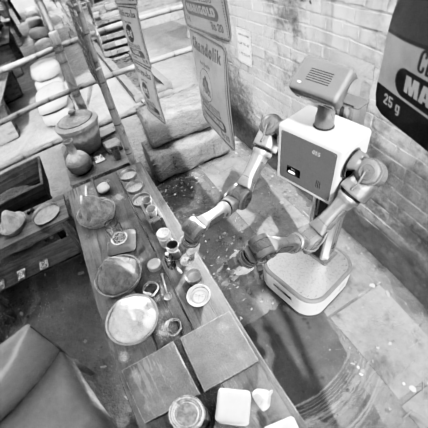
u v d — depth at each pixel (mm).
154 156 2690
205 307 1189
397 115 119
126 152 2111
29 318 2095
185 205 2681
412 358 1578
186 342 1090
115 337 1092
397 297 1858
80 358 1861
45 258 2195
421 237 1616
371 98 1544
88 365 1824
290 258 1863
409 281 1834
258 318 1904
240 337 1077
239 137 3240
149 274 1328
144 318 1098
